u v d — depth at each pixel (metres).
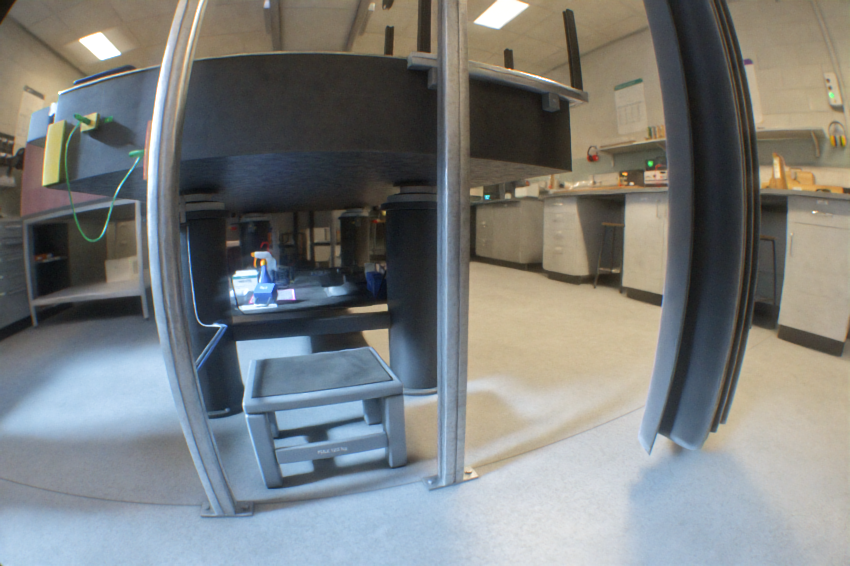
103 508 0.424
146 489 0.539
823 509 0.341
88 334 1.518
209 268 0.883
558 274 3.636
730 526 0.441
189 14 0.360
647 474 0.679
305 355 0.873
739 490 0.530
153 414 0.858
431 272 1.116
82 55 1.747
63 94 0.335
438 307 0.667
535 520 0.593
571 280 3.451
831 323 1.096
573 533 0.543
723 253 0.529
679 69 0.481
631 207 2.555
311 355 0.875
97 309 2.171
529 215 4.263
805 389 0.869
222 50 2.944
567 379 1.260
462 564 0.493
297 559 0.473
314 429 0.925
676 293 0.580
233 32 2.629
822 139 1.292
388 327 1.176
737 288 0.523
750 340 1.513
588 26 2.808
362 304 1.294
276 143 0.557
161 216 0.427
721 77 0.451
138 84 0.418
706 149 0.526
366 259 2.492
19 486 0.313
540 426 0.952
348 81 0.580
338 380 0.735
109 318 1.918
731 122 0.466
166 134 0.404
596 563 0.458
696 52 0.476
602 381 1.221
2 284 1.115
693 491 0.580
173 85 0.388
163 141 0.408
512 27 3.070
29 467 0.393
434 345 1.166
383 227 5.227
